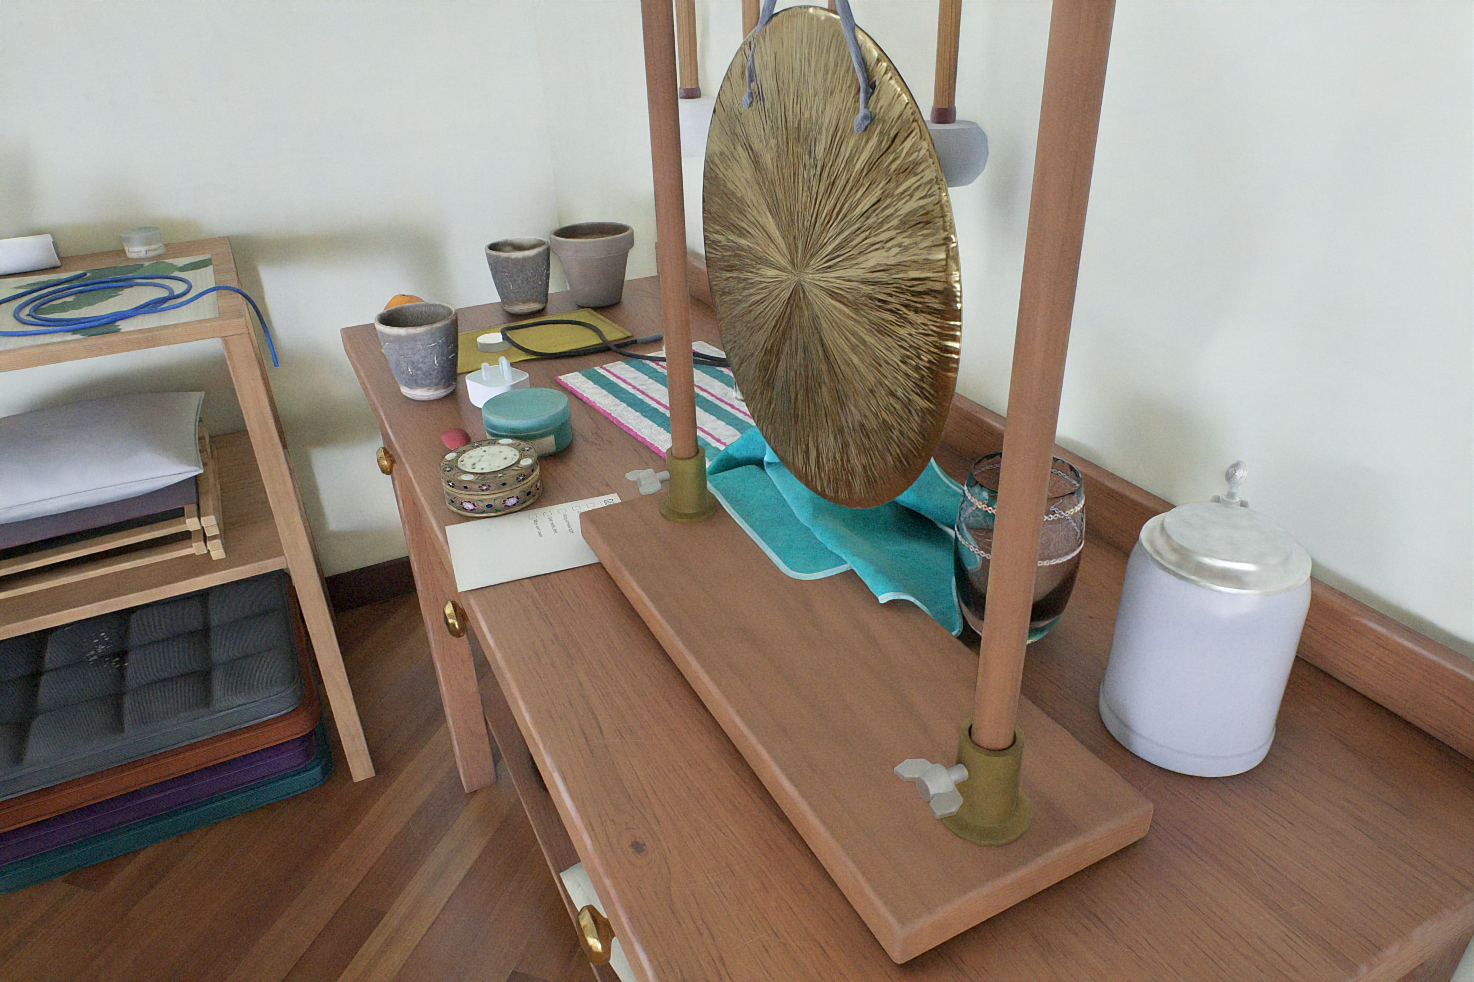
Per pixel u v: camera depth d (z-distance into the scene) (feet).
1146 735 1.804
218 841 5.112
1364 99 1.795
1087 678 2.044
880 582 2.143
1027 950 1.487
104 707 4.938
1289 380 2.067
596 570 2.470
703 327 4.122
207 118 5.383
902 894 1.475
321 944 4.546
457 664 4.980
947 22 2.426
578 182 5.958
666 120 2.055
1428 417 1.832
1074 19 1.024
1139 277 2.351
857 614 2.109
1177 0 2.083
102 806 4.879
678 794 1.790
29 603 4.429
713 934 1.528
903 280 1.437
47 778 4.681
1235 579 1.624
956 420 2.952
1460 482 1.809
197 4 5.155
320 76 5.548
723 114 1.830
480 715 5.178
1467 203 1.687
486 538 2.616
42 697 5.033
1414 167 1.748
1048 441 1.262
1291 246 1.990
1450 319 1.756
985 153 2.543
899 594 2.110
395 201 6.006
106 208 5.339
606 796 1.791
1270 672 1.681
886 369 1.539
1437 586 1.894
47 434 4.711
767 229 1.772
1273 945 1.482
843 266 1.572
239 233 5.686
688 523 2.473
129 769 4.860
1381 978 1.490
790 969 1.471
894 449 1.578
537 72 6.077
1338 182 1.874
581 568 2.480
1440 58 1.669
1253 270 2.079
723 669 1.957
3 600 4.458
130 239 5.142
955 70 2.486
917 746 1.751
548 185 6.397
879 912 1.457
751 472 2.683
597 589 2.394
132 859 5.023
